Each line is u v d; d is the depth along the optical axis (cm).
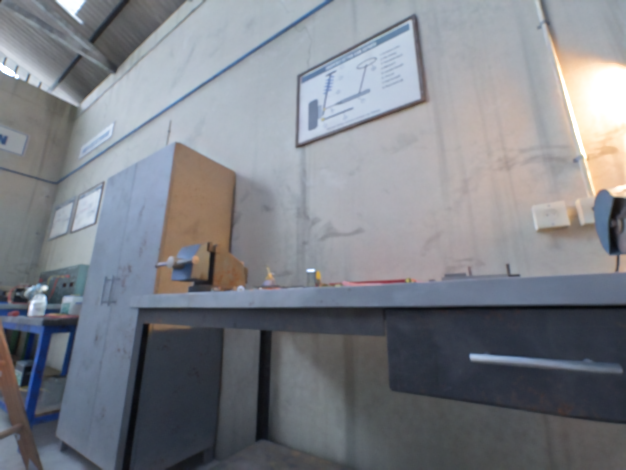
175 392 137.1
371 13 158.6
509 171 104.2
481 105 114.8
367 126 143.4
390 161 132.1
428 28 136.2
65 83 451.4
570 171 94.3
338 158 149.1
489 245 102.7
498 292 39.1
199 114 240.6
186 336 146.1
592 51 97.9
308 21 187.7
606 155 90.0
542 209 92.9
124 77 374.3
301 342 137.3
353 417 116.0
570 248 90.1
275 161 175.2
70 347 271.8
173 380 137.1
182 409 138.9
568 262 89.6
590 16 100.3
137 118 316.8
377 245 126.7
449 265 108.7
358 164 141.5
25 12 316.3
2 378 136.2
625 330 33.1
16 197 397.2
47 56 409.9
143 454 121.5
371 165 137.3
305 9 192.4
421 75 130.9
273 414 137.0
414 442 102.1
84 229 332.7
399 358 46.3
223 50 242.5
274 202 167.9
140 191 166.6
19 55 414.4
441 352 43.1
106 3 335.7
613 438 76.0
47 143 435.0
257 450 121.6
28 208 406.6
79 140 426.9
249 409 145.5
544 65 105.3
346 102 153.3
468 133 115.3
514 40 113.2
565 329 36.0
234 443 146.0
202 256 87.7
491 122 111.3
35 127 425.0
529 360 34.0
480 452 91.3
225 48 241.3
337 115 154.8
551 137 99.3
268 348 141.9
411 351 45.5
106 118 378.2
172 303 80.8
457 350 42.0
